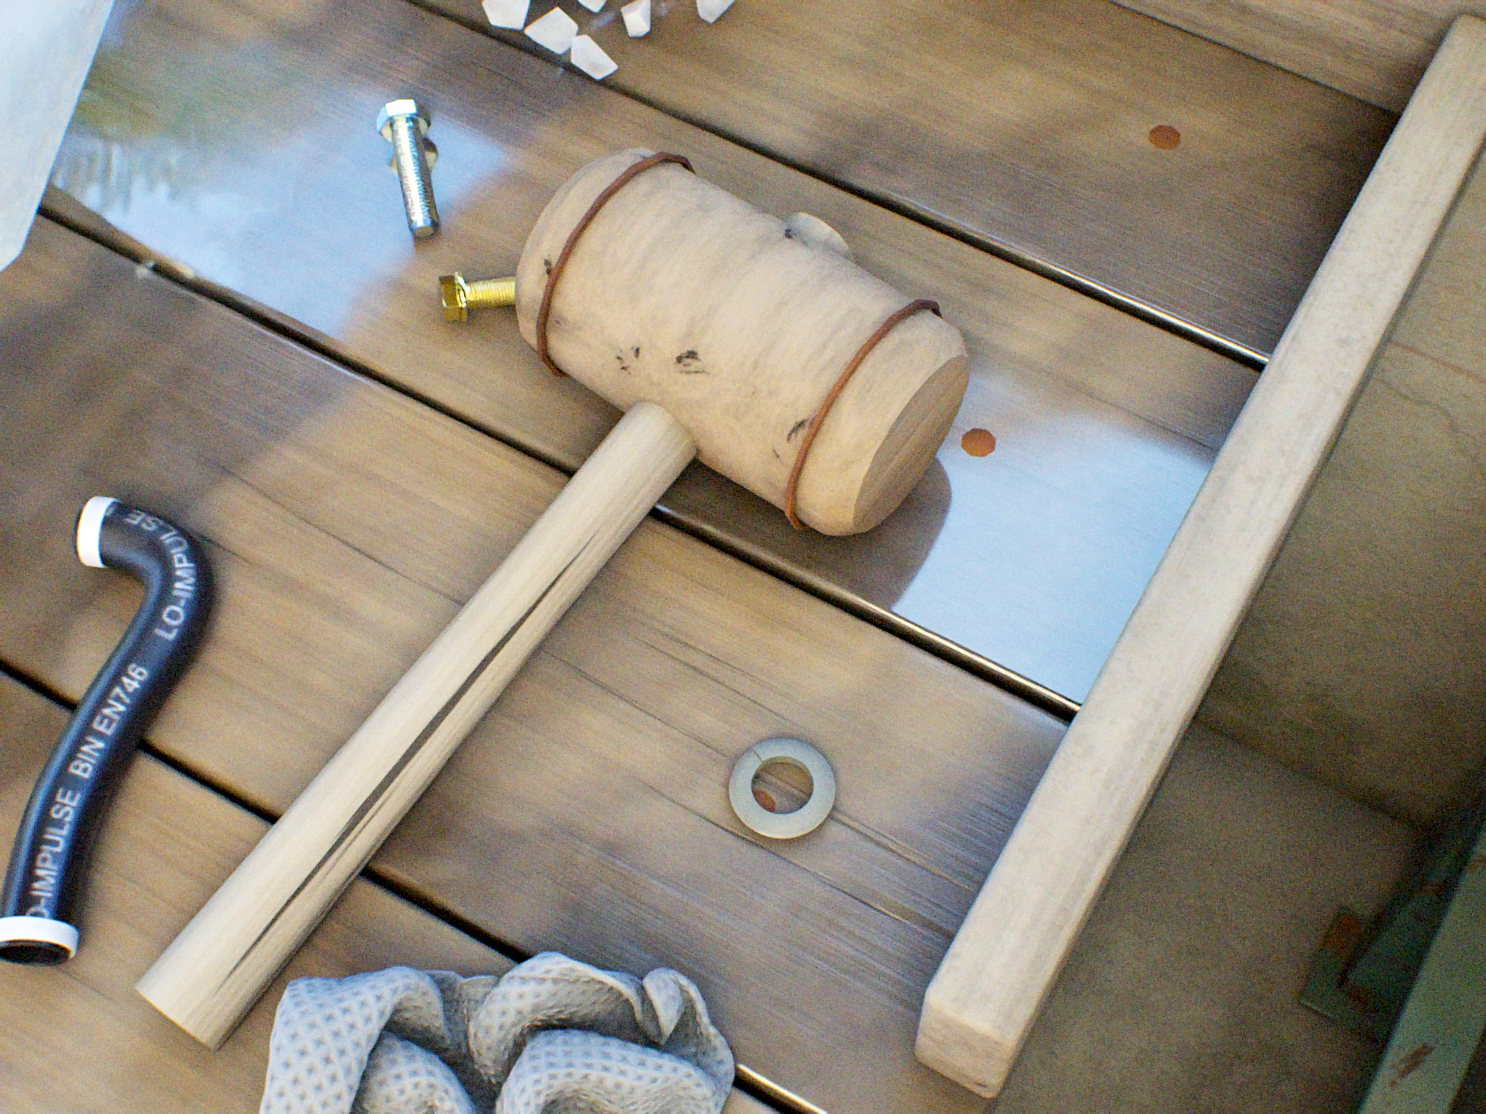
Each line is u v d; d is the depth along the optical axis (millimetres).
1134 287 795
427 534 748
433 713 669
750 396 686
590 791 699
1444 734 1360
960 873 683
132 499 757
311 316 795
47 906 657
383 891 684
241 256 810
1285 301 791
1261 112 835
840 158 828
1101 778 623
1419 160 734
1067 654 720
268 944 645
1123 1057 1412
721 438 700
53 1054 659
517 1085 605
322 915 658
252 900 645
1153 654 643
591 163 726
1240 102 838
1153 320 792
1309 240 804
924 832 690
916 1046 640
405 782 665
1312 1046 1413
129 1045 660
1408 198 726
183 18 870
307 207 821
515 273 804
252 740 710
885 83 846
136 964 673
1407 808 1466
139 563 721
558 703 715
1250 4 823
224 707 716
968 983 593
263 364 785
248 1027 662
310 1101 593
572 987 630
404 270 805
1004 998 591
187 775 724
